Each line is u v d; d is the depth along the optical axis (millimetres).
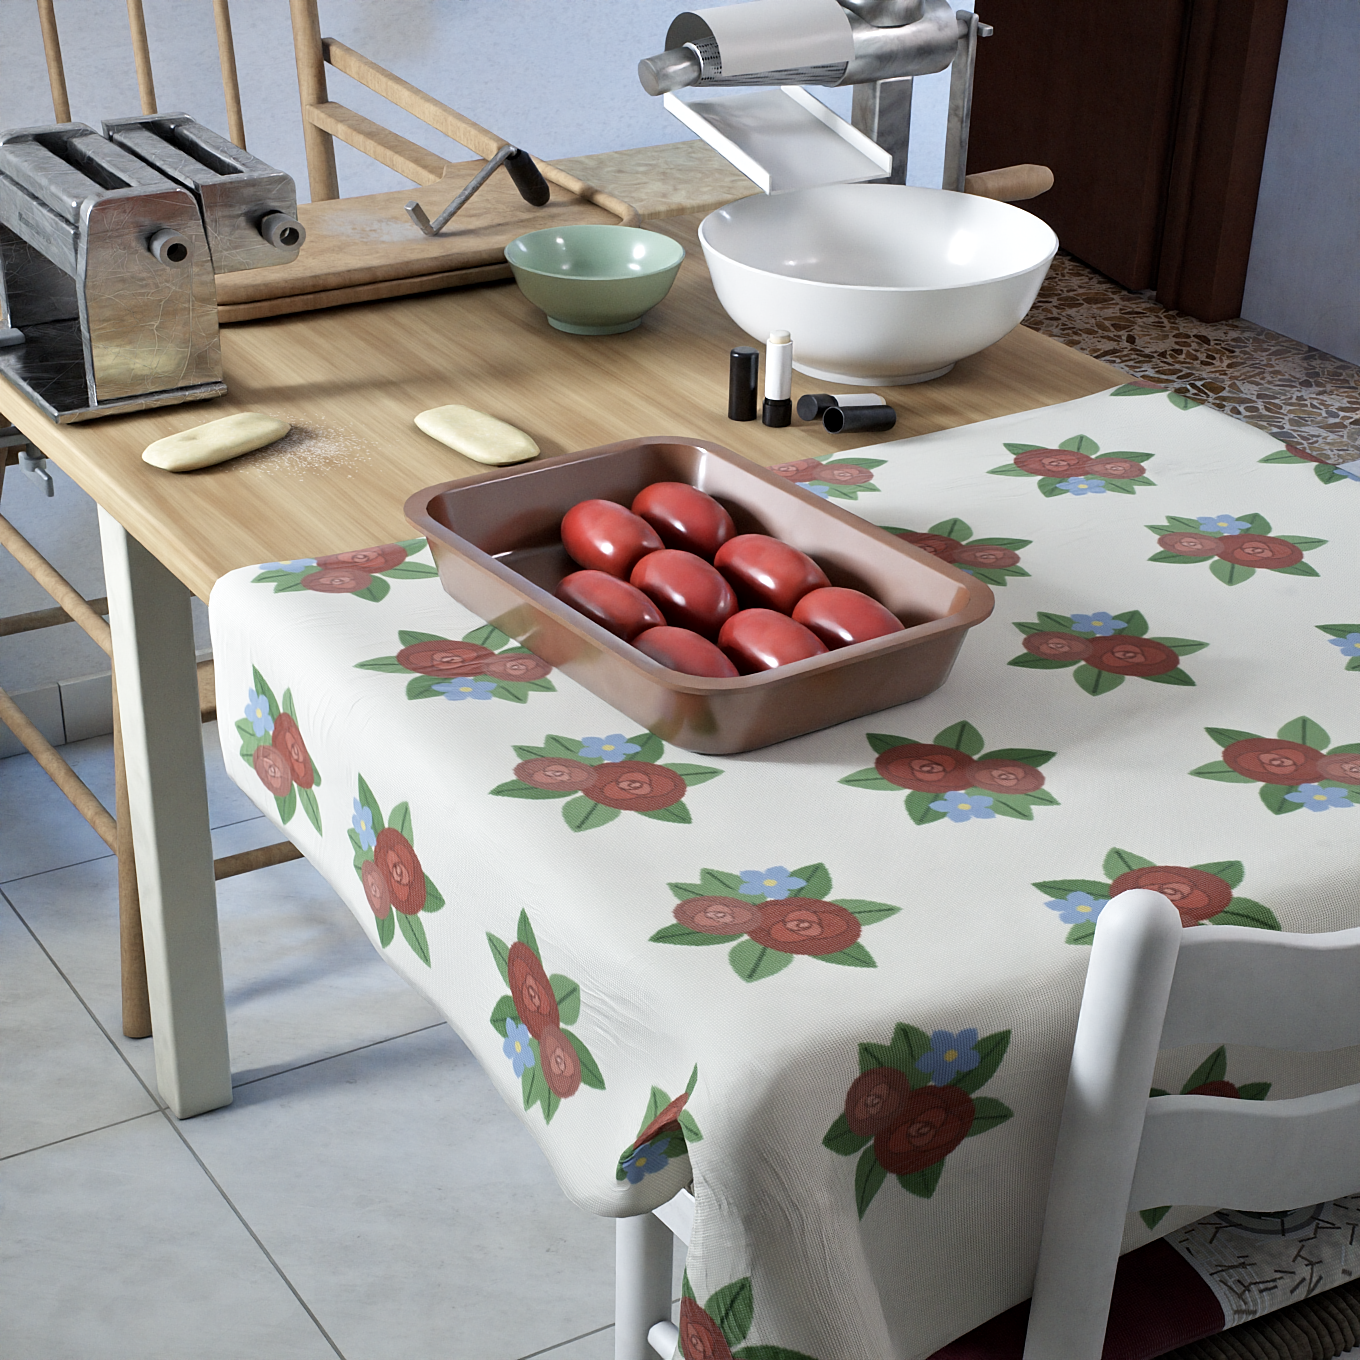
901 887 1251
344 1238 2107
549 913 1243
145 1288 2052
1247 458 1736
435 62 2692
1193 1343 1382
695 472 1606
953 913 1230
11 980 2428
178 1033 2194
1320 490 1689
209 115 2595
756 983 1169
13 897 2556
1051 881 1257
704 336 1945
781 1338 1134
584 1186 1239
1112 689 1440
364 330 1945
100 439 1745
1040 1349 1249
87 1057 2322
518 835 1283
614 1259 2088
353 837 1435
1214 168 4007
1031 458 1738
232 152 1819
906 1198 1194
